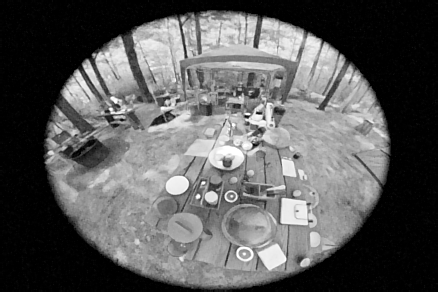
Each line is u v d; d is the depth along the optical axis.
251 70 3.560
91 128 2.853
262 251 0.255
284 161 0.701
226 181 0.595
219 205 0.476
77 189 0.992
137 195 1.107
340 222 0.653
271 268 0.186
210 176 0.465
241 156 0.704
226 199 0.473
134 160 1.631
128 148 1.928
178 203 0.725
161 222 0.586
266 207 0.451
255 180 0.592
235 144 0.827
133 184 1.238
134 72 3.885
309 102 7.344
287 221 0.359
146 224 0.822
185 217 0.272
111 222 0.749
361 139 2.277
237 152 0.742
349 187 1.006
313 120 3.288
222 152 0.776
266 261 0.216
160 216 0.609
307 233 0.302
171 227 0.242
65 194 0.846
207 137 1.478
